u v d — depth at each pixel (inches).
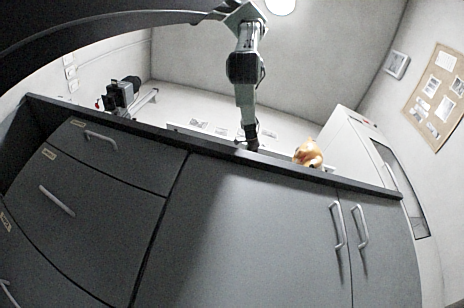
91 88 38.15
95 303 4.98
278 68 64.49
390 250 12.07
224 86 74.01
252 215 13.48
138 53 56.20
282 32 53.75
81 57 29.10
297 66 62.27
